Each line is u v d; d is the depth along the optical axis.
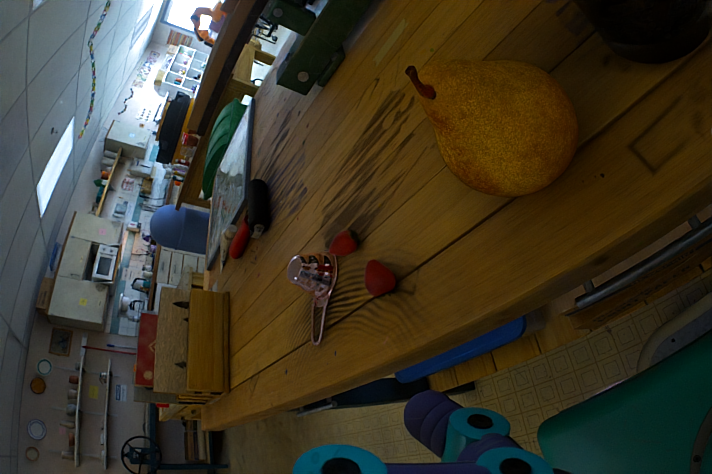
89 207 4.173
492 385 1.105
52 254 3.336
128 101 5.510
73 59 2.514
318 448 0.052
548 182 0.158
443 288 0.230
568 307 0.544
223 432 3.347
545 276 0.173
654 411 0.198
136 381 0.552
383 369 0.283
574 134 0.145
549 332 0.763
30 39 1.526
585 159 0.165
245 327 0.539
